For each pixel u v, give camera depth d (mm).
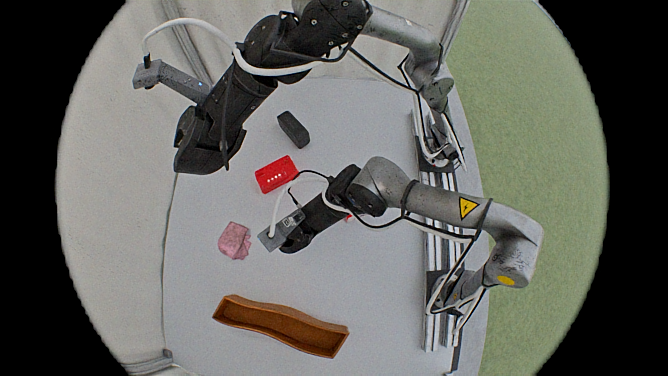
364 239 681
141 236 548
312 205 439
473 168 1692
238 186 735
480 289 275
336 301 617
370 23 205
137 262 507
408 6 556
